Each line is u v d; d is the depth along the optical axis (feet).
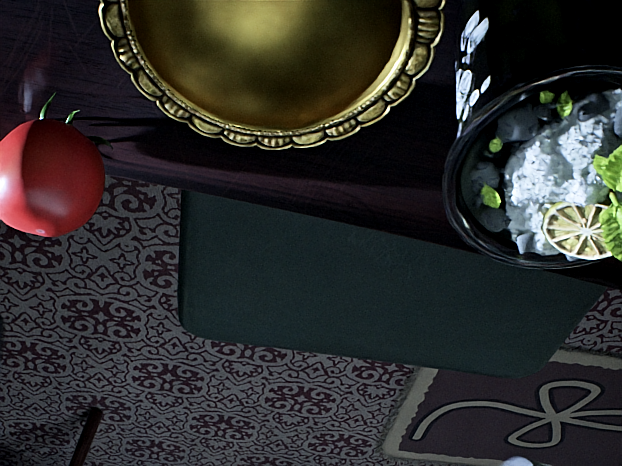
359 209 1.422
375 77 0.744
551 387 5.433
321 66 0.770
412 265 2.373
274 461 6.746
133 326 4.960
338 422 6.062
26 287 4.600
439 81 1.152
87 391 5.738
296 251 2.335
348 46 0.747
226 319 2.687
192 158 1.317
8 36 1.086
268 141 0.802
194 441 6.443
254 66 0.776
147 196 3.893
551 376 5.300
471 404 5.698
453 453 6.449
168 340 5.097
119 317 4.872
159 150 1.301
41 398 5.852
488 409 5.756
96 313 4.837
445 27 1.063
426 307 2.566
